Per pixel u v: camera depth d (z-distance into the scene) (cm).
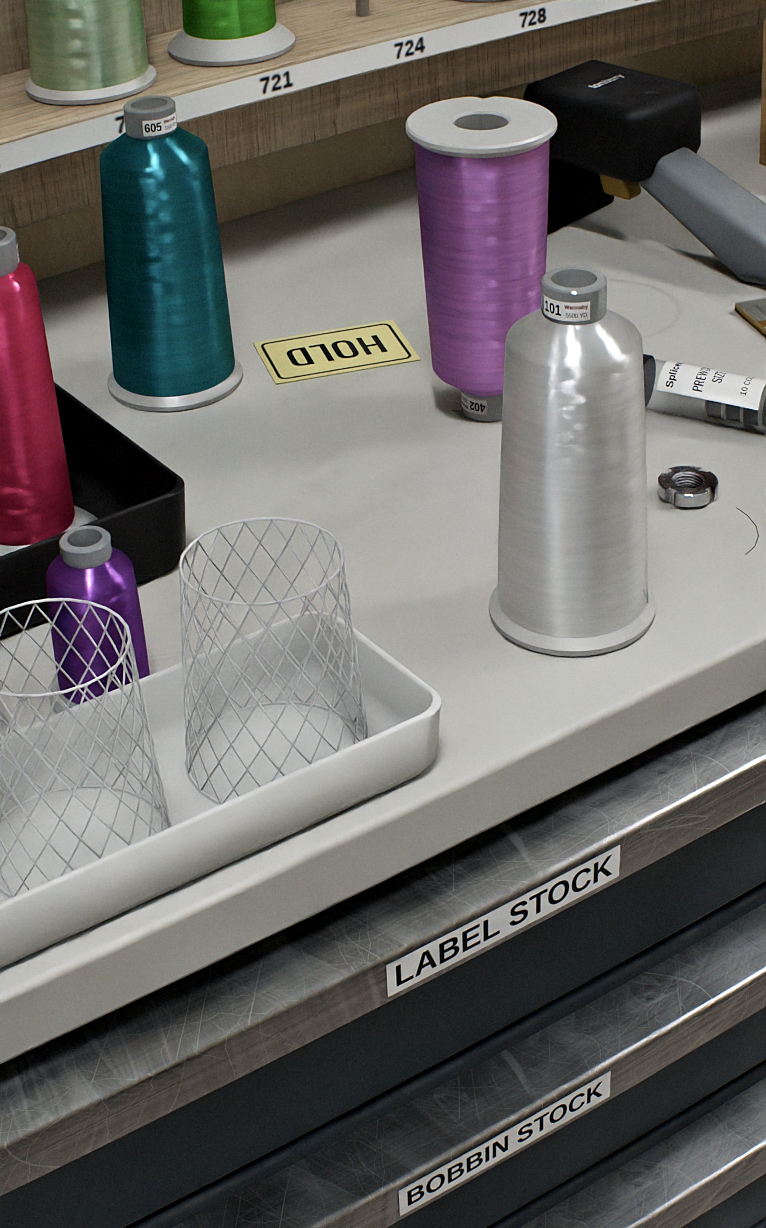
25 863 72.5
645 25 131.6
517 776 77.8
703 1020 89.2
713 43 138.2
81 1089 69.3
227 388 102.3
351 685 73.9
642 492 80.7
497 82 126.6
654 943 90.4
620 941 88.8
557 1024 88.5
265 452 97.5
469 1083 85.8
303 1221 79.8
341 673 80.7
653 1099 96.3
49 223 114.8
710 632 83.5
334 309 110.4
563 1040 87.6
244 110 116.8
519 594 82.4
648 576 87.2
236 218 122.1
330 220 120.8
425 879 77.9
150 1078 70.0
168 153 95.6
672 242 116.3
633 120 109.3
